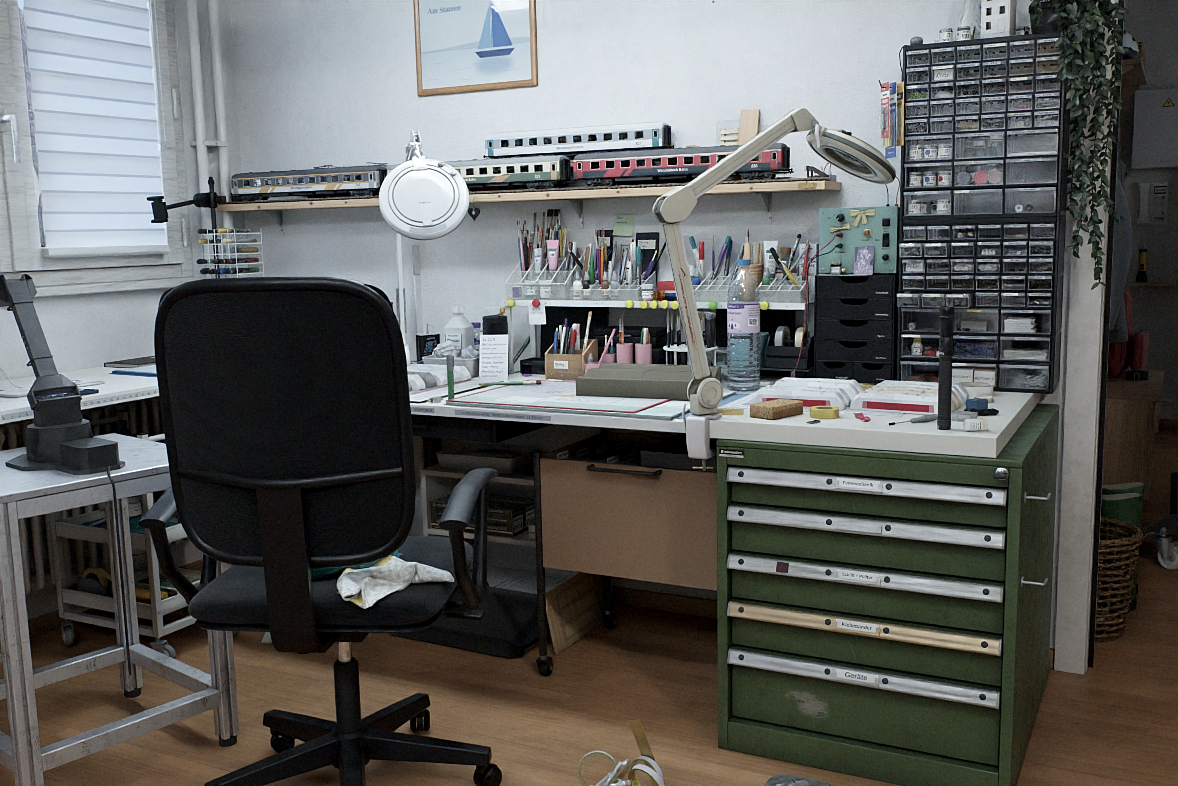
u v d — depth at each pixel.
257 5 3.822
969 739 2.265
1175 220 5.976
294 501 1.961
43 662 3.112
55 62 3.247
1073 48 2.509
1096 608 3.053
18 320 2.477
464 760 2.314
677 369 2.864
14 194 3.162
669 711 2.707
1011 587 2.165
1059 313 2.718
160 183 3.602
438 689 2.868
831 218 2.879
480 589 2.243
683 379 2.759
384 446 1.973
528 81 3.369
